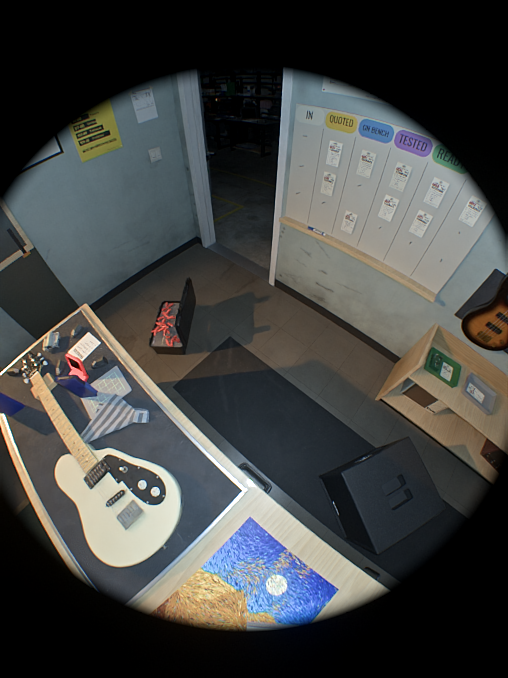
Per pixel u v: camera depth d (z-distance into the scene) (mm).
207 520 599
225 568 534
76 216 1620
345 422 1667
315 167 1283
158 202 2115
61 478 607
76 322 991
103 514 562
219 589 502
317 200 1441
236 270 2548
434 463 1455
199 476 666
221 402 1771
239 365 1934
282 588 500
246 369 1914
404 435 1587
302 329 2116
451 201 895
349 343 2029
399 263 1334
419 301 1407
